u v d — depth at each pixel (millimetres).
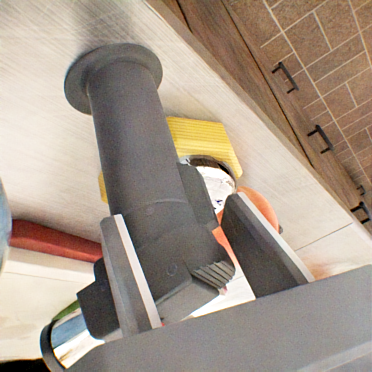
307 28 1456
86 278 401
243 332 99
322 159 1028
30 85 221
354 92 1892
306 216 530
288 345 97
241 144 335
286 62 1584
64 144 272
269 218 358
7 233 154
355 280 116
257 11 1328
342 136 2229
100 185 306
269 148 354
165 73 243
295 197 464
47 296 415
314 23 1443
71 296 435
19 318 452
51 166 289
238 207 161
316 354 96
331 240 666
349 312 107
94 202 349
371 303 110
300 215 520
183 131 272
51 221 355
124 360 90
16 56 203
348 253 784
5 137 250
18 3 179
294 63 1602
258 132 327
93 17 197
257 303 106
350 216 591
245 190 376
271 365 93
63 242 369
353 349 98
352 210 879
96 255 403
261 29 1401
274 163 380
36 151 270
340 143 2293
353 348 98
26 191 306
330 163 1269
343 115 2042
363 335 101
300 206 493
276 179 410
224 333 98
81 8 191
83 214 361
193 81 256
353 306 108
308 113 1938
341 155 2429
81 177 311
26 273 351
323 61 1639
